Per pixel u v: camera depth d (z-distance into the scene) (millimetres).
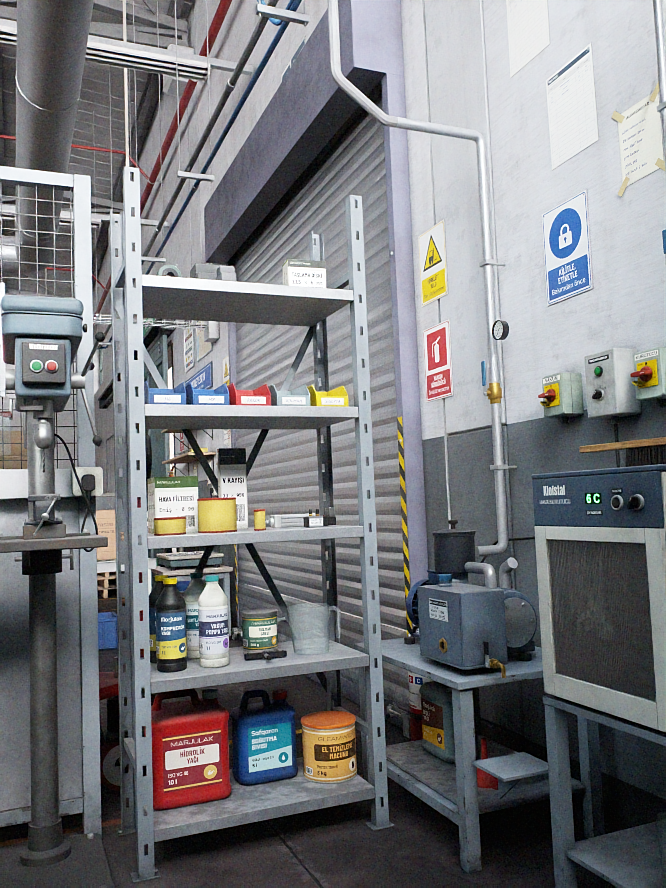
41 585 2077
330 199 4071
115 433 2377
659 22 1923
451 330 3000
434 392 3118
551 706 1764
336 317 3963
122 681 2356
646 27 2069
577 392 2306
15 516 2266
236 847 2164
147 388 2154
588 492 1626
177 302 2308
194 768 2176
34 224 5335
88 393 2352
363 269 2384
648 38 2063
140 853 1996
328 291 2334
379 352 3510
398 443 3235
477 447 2839
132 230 2123
